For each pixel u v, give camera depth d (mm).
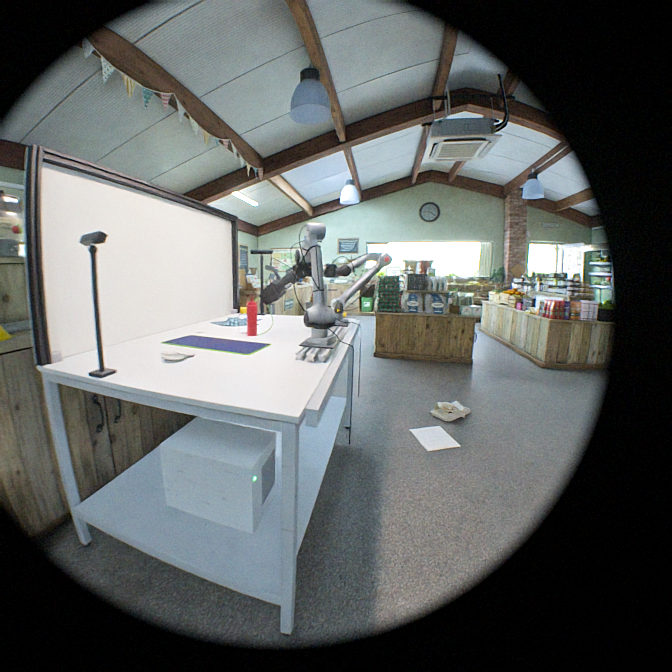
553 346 3262
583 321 3071
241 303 3853
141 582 926
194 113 3062
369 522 1254
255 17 2186
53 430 973
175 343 1286
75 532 1118
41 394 1061
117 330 1286
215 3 1933
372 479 1558
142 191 1377
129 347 1220
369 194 8071
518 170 5768
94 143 3325
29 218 865
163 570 995
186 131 3664
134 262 1362
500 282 7106
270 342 1317
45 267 961
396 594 885
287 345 1260
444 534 1142
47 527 1076
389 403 2536
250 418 678
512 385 2817
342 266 1552
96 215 1147
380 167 6624
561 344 3223
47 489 1056
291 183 6366
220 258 2105
